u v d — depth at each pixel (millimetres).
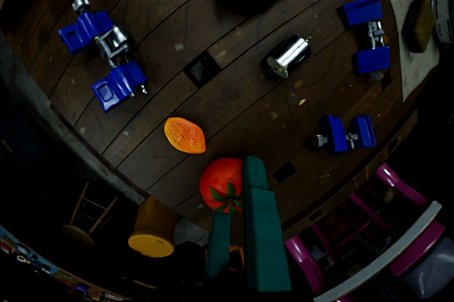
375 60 124
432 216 162
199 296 1040
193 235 1508
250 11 115
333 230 1069
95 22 83
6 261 366
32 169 707
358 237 1021
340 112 163
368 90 159
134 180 159
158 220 1035
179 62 124
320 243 1059
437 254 121
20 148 621
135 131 139
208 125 147
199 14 111
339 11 120
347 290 201
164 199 173
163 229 993
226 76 133
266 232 72
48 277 525
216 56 126
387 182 302
